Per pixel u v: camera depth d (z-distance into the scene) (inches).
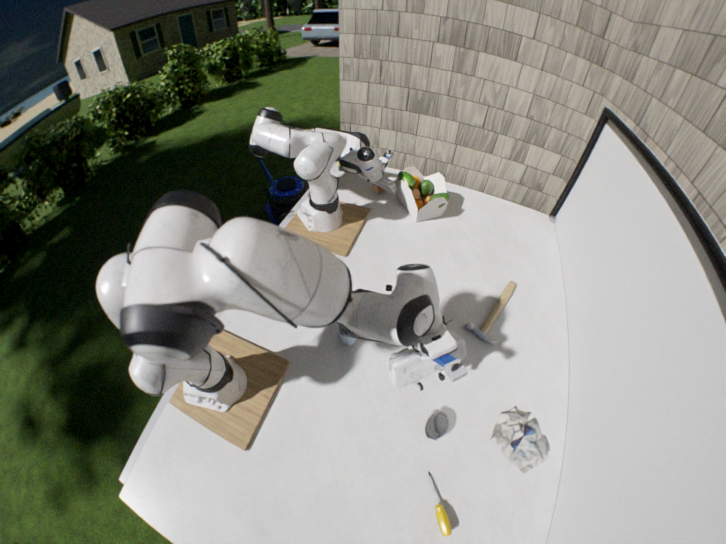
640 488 12.53
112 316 11.58
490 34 36.15
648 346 18.80
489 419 29.70
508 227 49.92
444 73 45.48
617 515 13.18
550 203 57.62
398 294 20.42
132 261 10.20
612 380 22.88
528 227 50.24
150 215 11.66
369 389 32.40
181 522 21.20
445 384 32.64
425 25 39.06
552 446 26.75
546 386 31.65
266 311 11.81
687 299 14.80
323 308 13.01
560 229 48.01
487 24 34.88
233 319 37.69
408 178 48.13
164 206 11.37
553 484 23.79
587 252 36.18
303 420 30.00
